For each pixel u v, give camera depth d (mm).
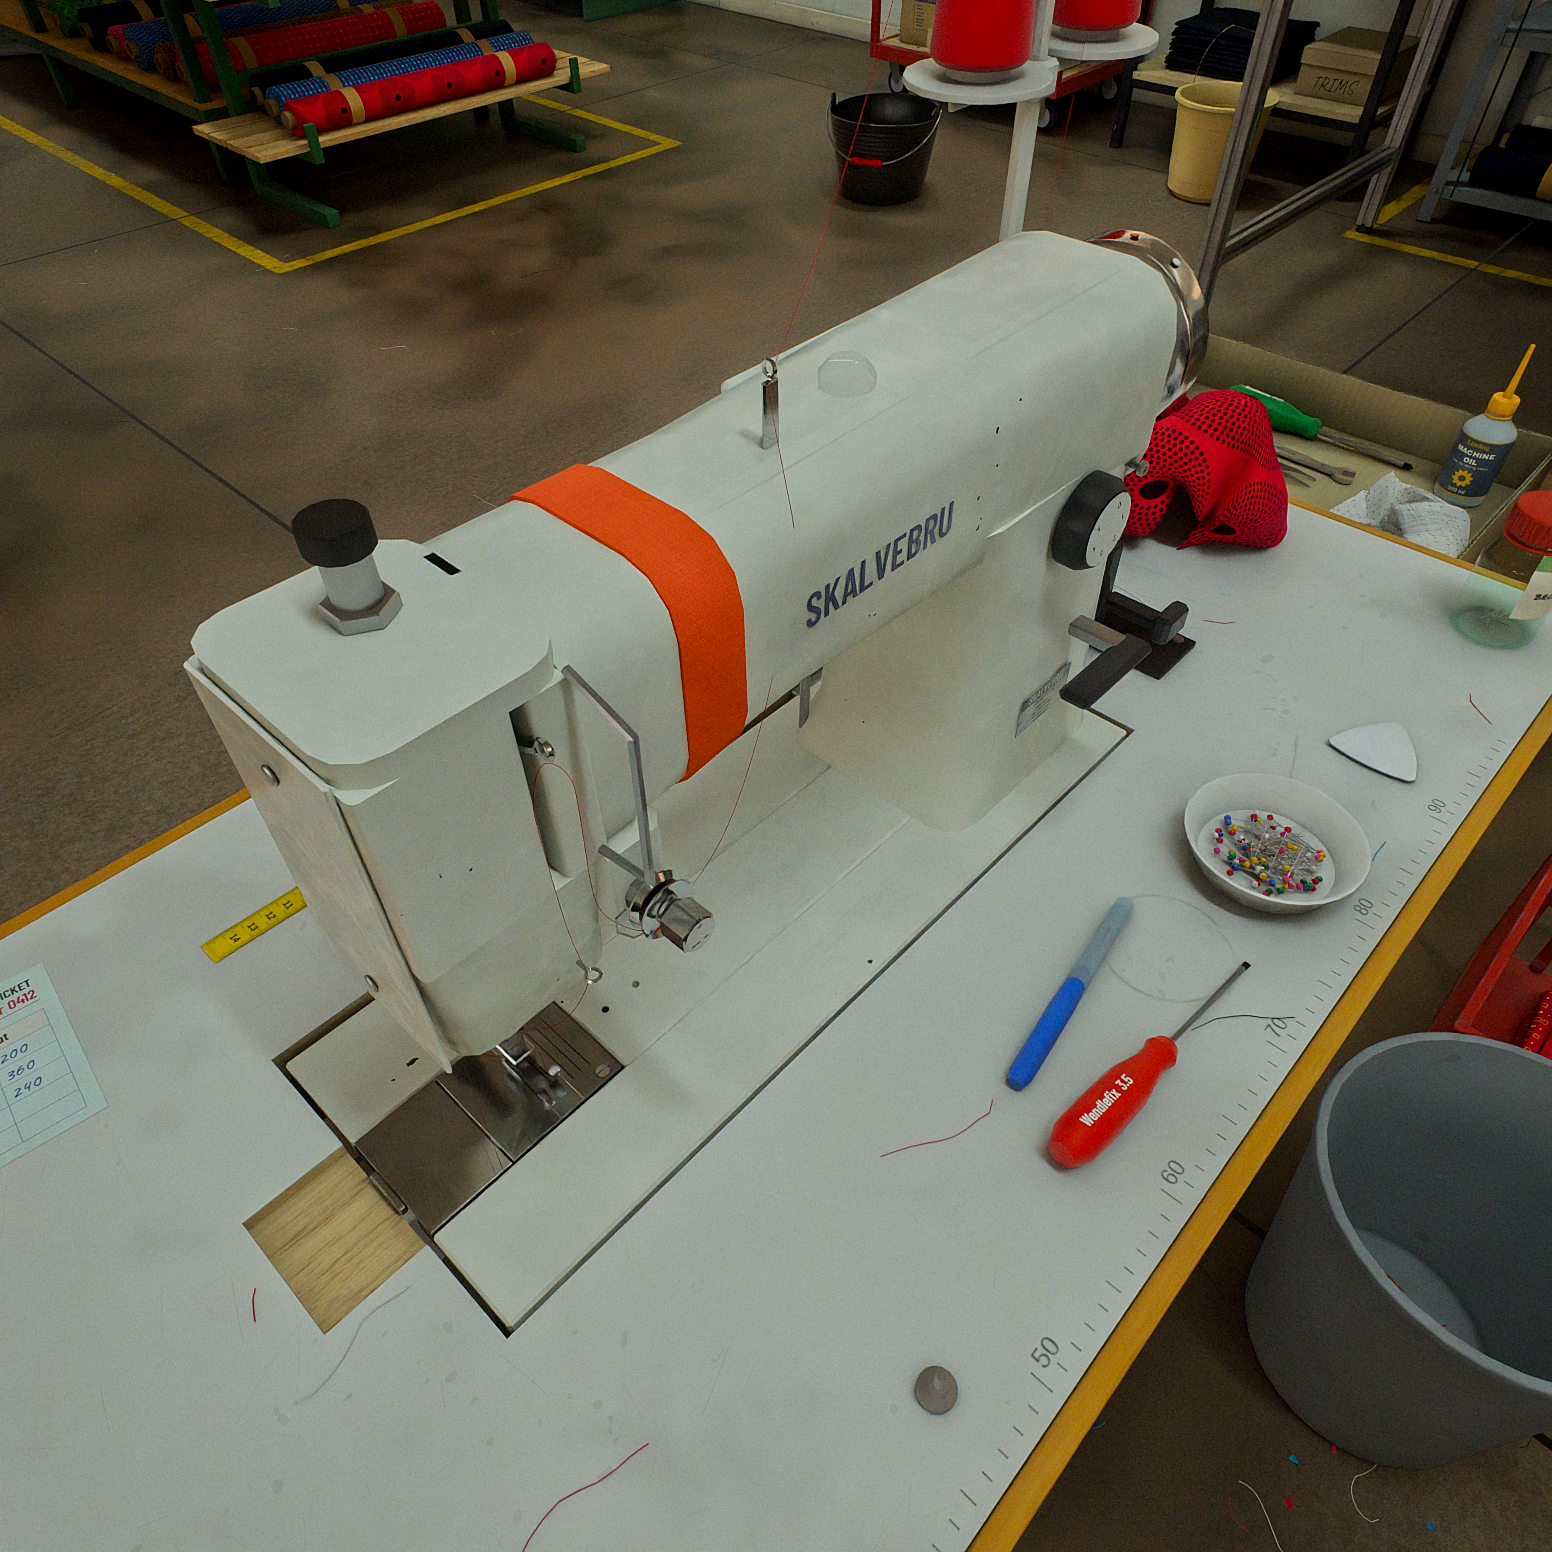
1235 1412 1101
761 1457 415
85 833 1639
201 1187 488
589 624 348
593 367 2680
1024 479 498
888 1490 408
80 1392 433
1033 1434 420
